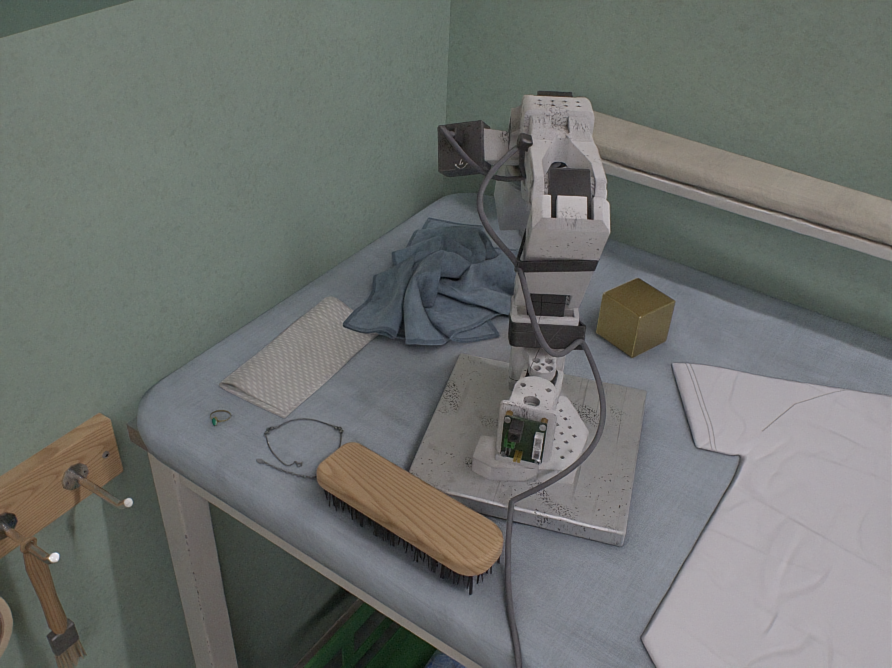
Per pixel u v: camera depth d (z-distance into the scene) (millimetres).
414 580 662
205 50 789
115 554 944
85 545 901
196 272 886
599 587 662
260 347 876
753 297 976
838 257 945
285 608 1303
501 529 703
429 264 894
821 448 783
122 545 948
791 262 979
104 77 714
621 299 874
